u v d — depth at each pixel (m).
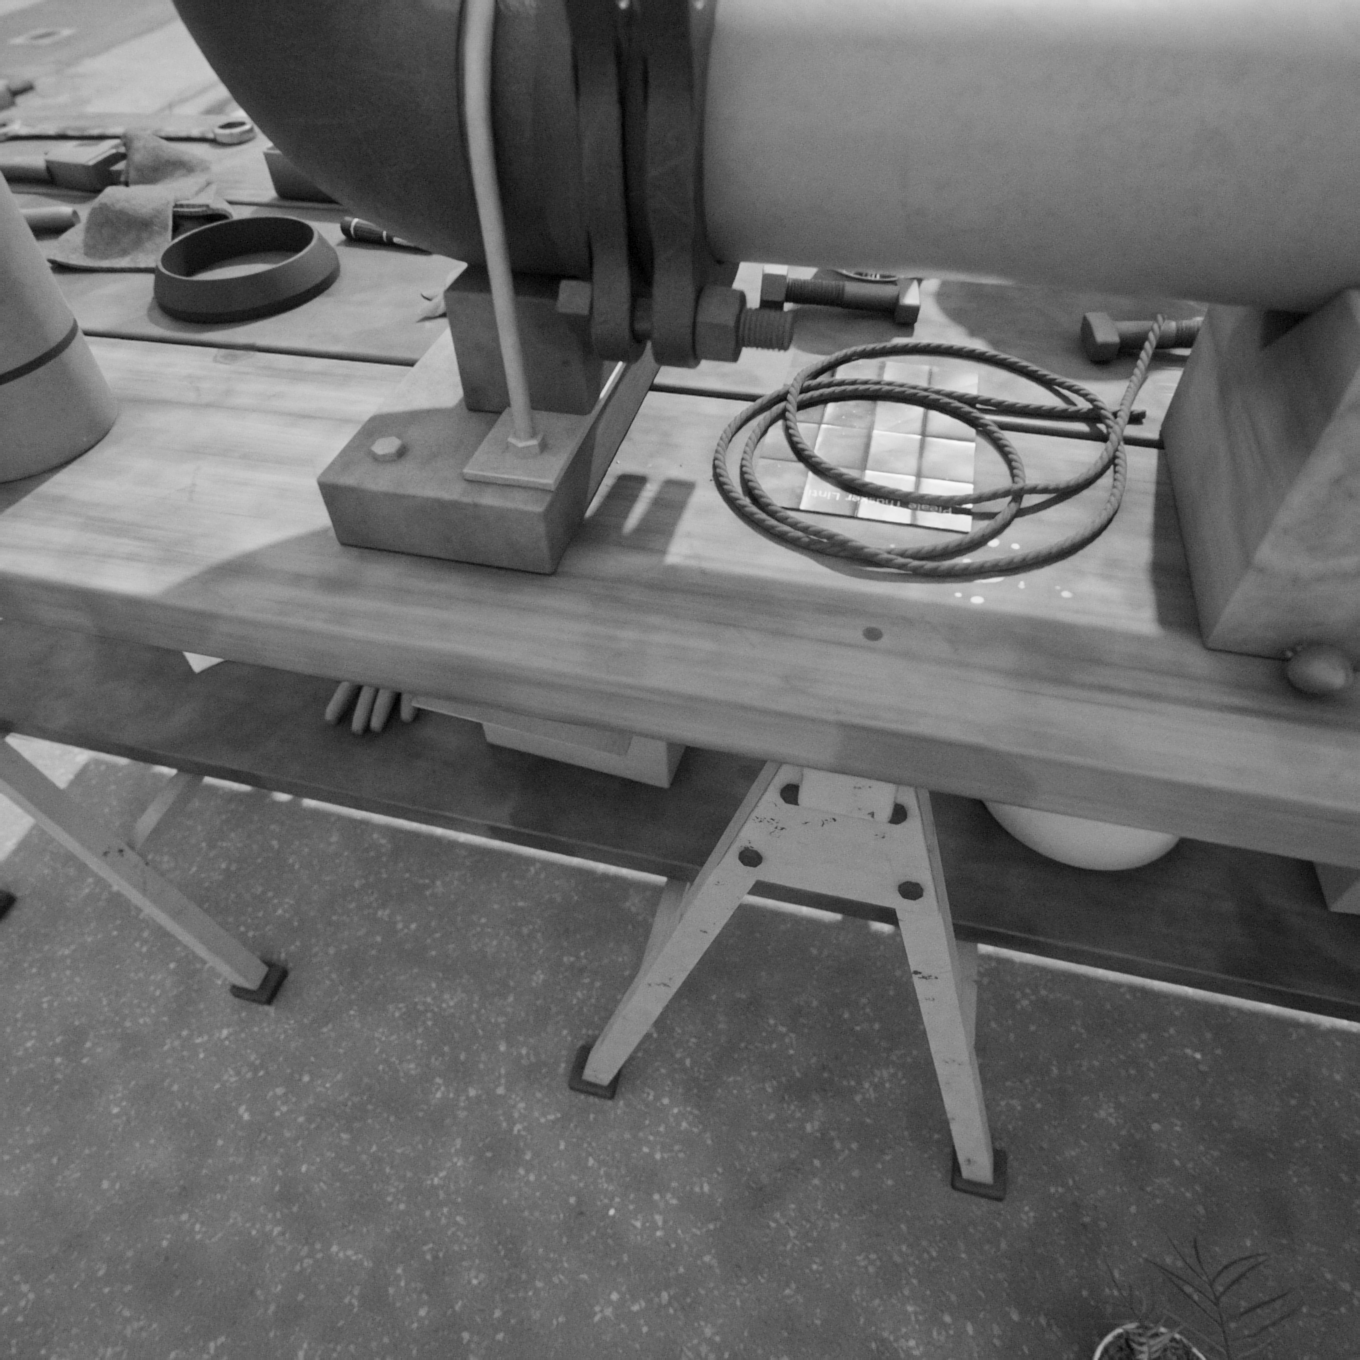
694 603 0.473
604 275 0.402
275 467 0.572
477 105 0.363
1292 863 0.908
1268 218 0.338
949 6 0.339
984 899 0.895
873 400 0.597
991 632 0.452
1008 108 0.338
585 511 0.529
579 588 0.484
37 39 5.058
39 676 1.148
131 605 0.501
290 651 0.493
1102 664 0.435
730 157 0.372
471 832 0.999
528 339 0.478
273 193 0.906
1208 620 0.437
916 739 0.416
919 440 0.564
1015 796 0.426
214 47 0.386
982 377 0.616
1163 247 0.357
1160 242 0.356
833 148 0.360
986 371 0.621
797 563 0.492
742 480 0.545
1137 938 0.861
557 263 0.433
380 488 0.476
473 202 0.403
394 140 0.389
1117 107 0.330
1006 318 0.673
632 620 0.466
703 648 0.451
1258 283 0.364
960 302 0.692
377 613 0.477
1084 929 0.869
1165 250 0.358
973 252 0.382
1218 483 0.452
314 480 0.561
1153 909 0.880
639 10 0.322
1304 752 0.396
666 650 0.451
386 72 0.374
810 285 0.669
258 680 1.130
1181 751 0.399
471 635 0.463
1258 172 0.329
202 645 0.511
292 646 0.489
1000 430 0.582
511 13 0.360
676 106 0.346
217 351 0.682
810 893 0.910
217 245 0.787
